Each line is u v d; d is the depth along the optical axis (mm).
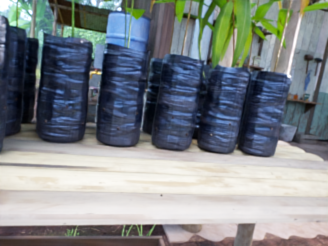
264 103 566
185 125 515
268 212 321
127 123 483
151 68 620
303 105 4592
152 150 506
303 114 4630
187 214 288
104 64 478
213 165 468
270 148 579
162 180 364
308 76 4424
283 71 812
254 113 578
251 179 424
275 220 318
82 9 7707
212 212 299
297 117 4609
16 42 428
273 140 577
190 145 593
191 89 505
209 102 551
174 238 1211
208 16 604
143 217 274
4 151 384
